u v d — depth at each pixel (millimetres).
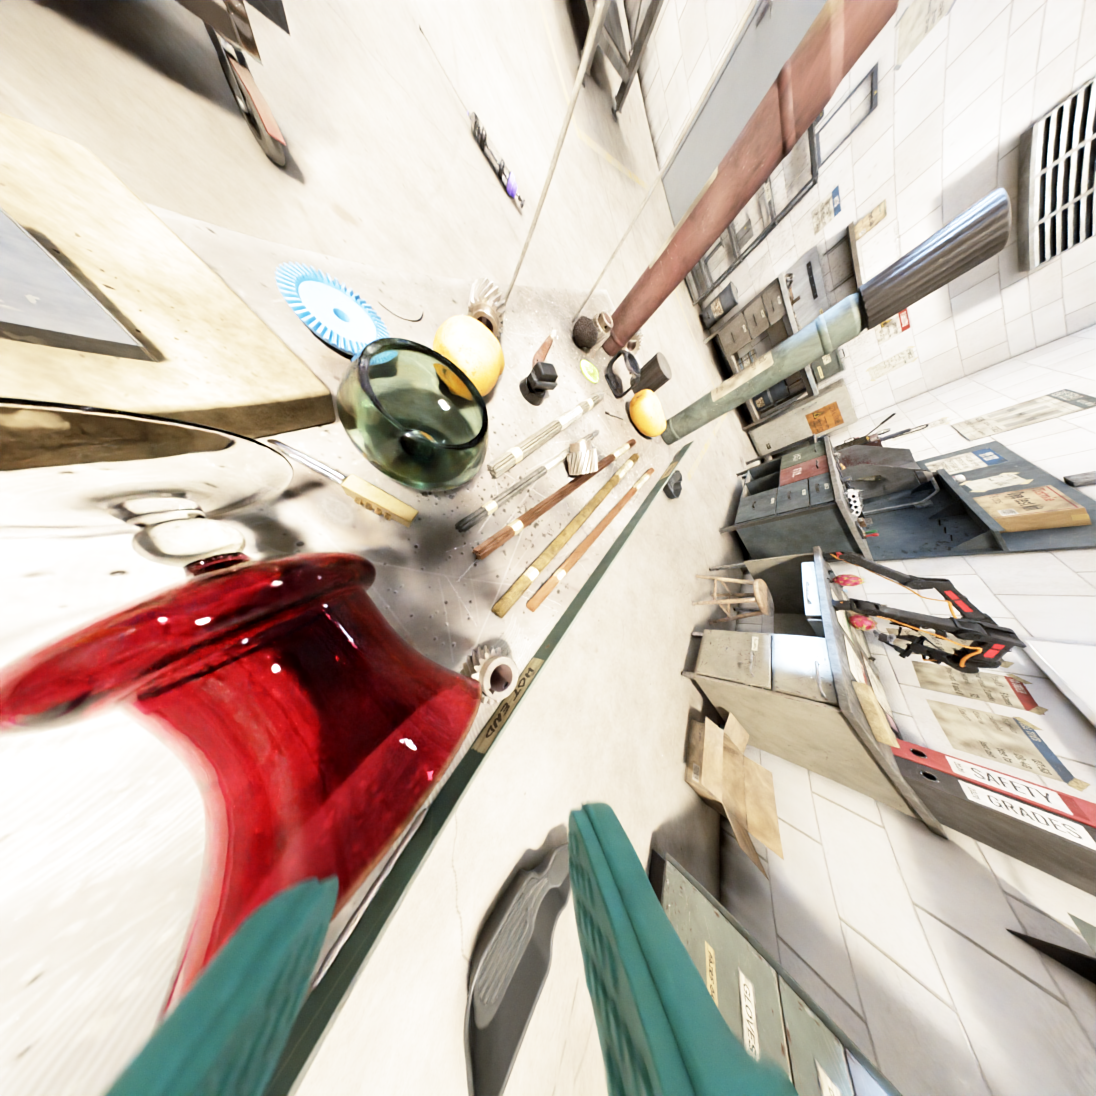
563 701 1203
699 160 4199
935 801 1313
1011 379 3565
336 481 211
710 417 583
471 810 898
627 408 582
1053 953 1184
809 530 2564
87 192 170
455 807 196
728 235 4321
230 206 928
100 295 160
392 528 236
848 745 1355
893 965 1266
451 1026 808
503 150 1921
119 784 151
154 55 944
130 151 850
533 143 2187
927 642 1858
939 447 3189
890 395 4359
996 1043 1161
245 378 178
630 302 505
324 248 1051
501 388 360
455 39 1816
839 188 3812
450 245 1440
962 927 1264
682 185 4353
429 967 793
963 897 1294
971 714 1585
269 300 229
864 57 3536
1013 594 1904
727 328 4302
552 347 457
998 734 1517
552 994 957
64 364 148
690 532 2511
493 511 298
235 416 178
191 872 157
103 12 914
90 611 155
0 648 146
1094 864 1143
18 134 166
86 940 146
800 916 1391
